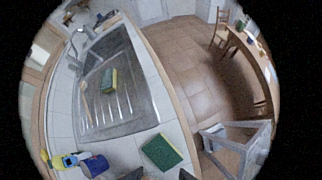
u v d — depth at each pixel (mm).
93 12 772
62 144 229
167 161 170
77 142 317
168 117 226
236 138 683
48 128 176
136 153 226
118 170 226
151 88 258
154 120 233
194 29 1281
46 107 195
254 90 649
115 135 254
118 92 296
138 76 279
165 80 250
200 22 1291
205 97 992
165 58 1290
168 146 180
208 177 667
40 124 142
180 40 1300
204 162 781
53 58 262
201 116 959
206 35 1169
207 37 1154
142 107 253
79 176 208
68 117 344
